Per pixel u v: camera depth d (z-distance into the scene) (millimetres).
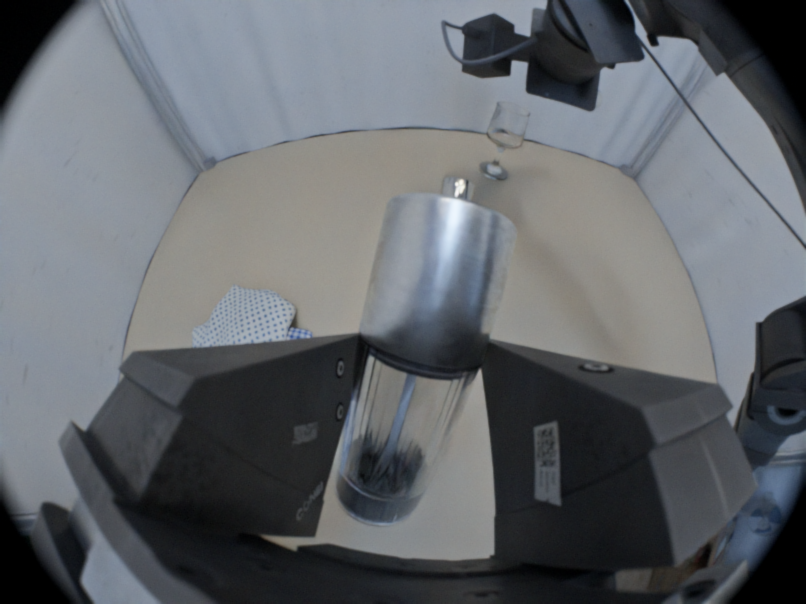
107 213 205
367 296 89
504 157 421
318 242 331
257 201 377
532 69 126
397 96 390
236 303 263
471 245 68
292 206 364
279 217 356
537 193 376
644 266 317
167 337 273
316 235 336
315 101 382
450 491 205
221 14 130
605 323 275
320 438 61
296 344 62
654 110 245
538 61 117
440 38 259
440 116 435
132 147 217
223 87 282
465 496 202
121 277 260
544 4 142
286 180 396
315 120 430
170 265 330
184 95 259
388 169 395
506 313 284
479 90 364
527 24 195
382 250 81
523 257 317
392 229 77
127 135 192
